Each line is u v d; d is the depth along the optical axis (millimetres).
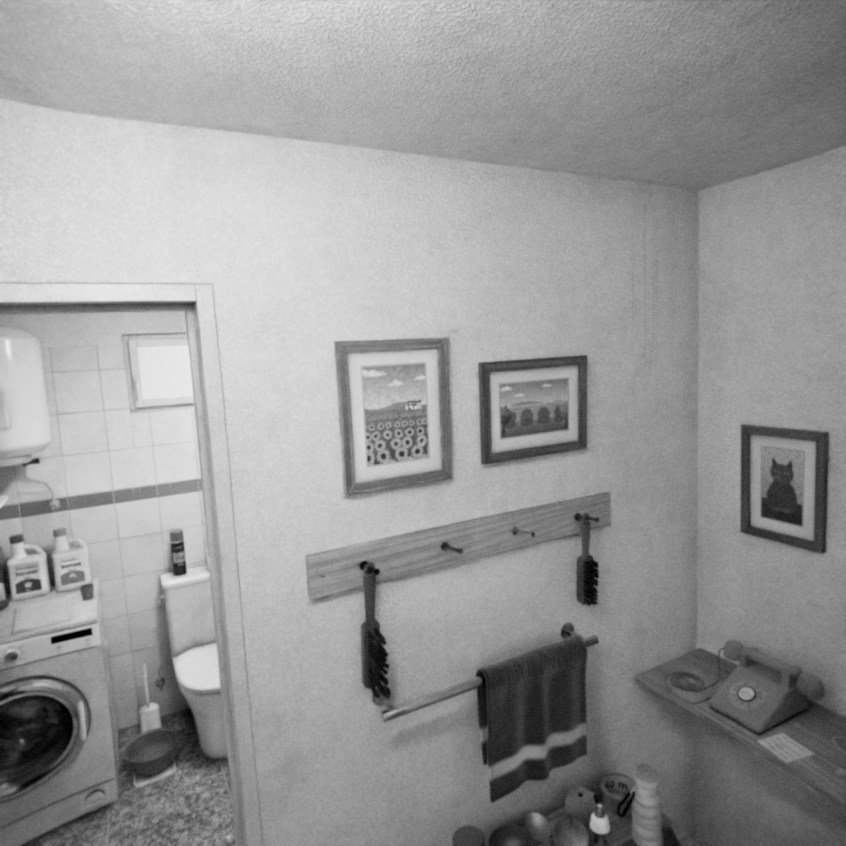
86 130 969
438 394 1309
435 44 801
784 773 1621
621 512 1628
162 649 3195
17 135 929
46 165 948
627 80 938
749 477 1606
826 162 1372
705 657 1756
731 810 1780
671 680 1641
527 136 1174
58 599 2699
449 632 1391
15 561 2715
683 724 1836
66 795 2512
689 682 1633
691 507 1765
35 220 947
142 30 736
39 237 951
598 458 1571
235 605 1149
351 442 1213
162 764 2734
